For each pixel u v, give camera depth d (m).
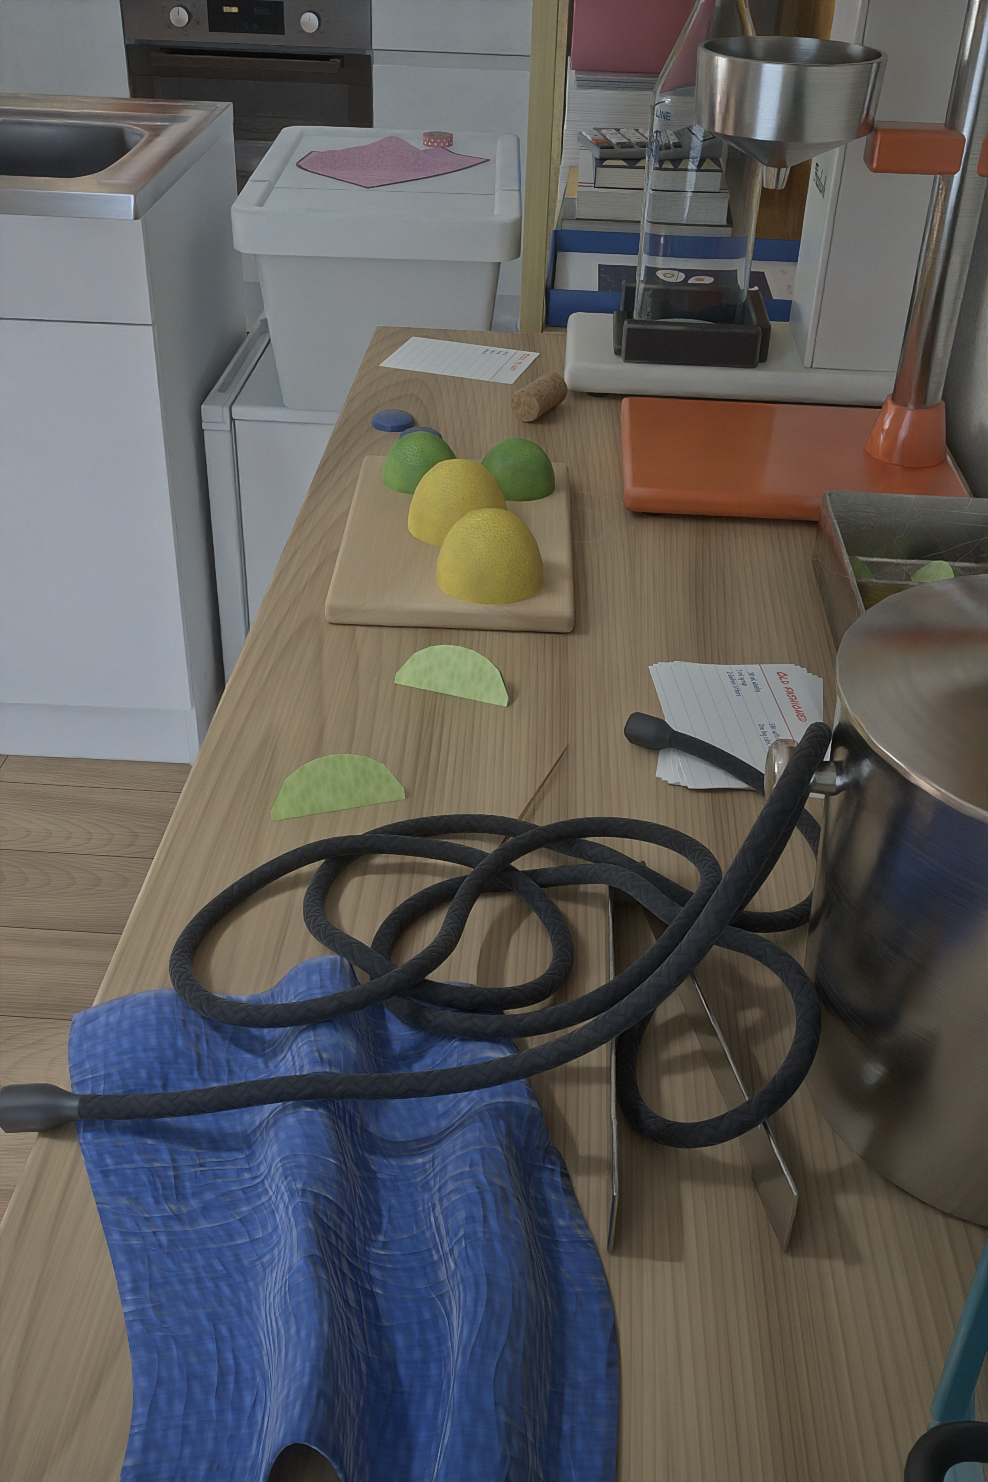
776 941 0.554
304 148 2.193
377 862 0.588
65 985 1.808
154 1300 0.415
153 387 1.868
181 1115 0.453
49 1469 0.375
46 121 2.095
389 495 0.857
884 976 0.421
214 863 0.584
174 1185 0.449
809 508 0.859
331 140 2.248
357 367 1.982
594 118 1.650
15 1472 0.374
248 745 0.656
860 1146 0.461
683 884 0.582
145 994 0.509
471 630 0.752
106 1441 0.381
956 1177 0.436
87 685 2.124
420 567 0.780
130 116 2.115
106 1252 0.430
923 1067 0.423
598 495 0.900
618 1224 0.443
